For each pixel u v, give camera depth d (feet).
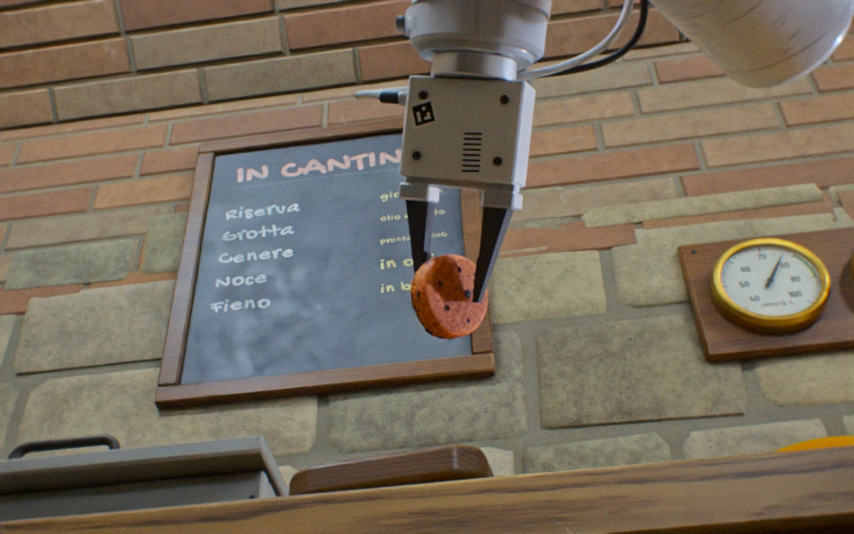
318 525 1.814
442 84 2.361
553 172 5.501
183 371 4.933
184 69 6.326
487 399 4.603
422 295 2.324
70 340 5.200
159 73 6.342
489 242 2.350
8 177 6.149
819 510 1.699
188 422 4.757
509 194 2.322
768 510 1.711
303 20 6.210
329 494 1.853
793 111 5.544
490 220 2.347
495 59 2.308
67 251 5.634
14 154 6.303
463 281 2.392
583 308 4.871
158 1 6.248
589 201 5.321
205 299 5.223
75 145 6.256
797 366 4.481
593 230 5.186
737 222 5.082
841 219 4.999
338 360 4.841
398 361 4.786
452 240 5.245
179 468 3.058
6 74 6.403
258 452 3.001
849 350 4.496
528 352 4.757
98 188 5.964
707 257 4.896
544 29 2.344
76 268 5.534
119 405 4.882
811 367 4.467
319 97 6.224
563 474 1.811
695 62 5.933
